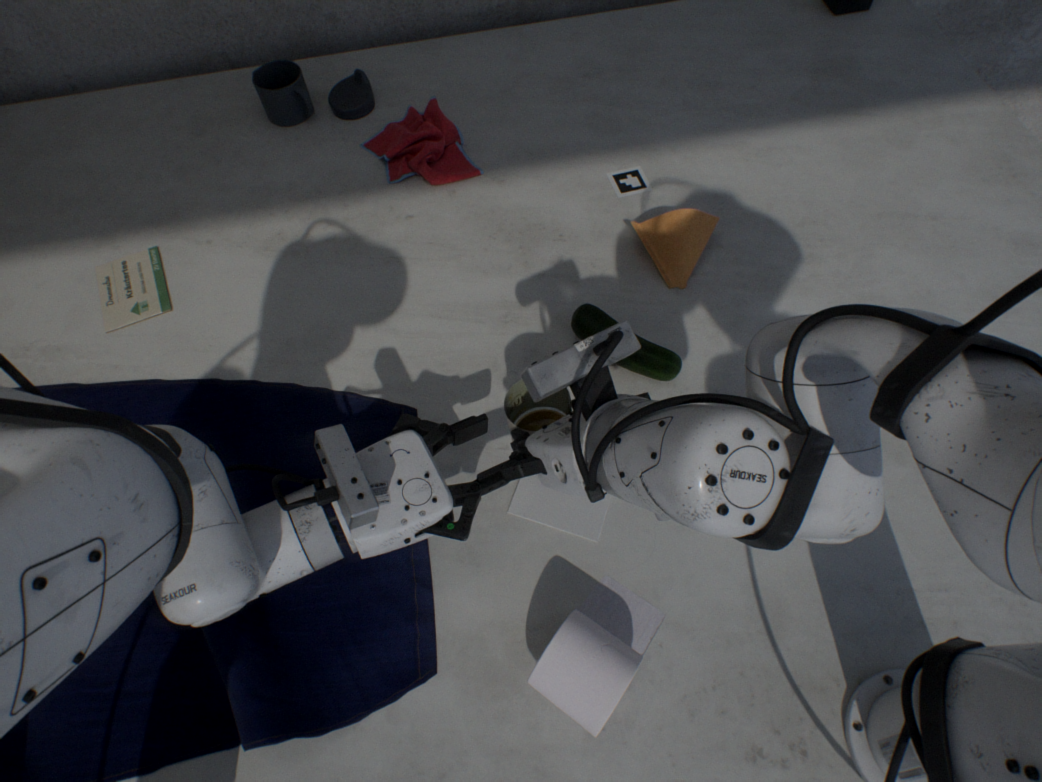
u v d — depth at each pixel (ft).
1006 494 0.803
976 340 0.925
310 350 2.819
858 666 2.101
